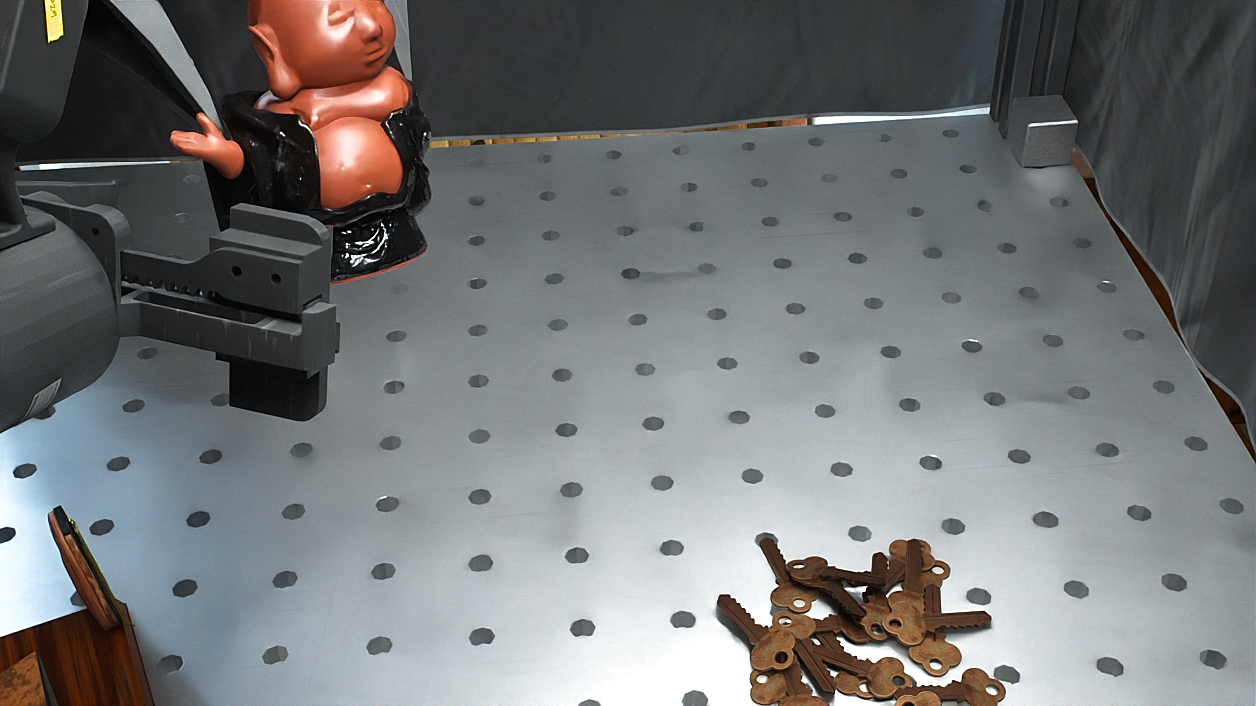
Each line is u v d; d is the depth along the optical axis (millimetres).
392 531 822
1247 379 882
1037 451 866
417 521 828
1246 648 753
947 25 1119
